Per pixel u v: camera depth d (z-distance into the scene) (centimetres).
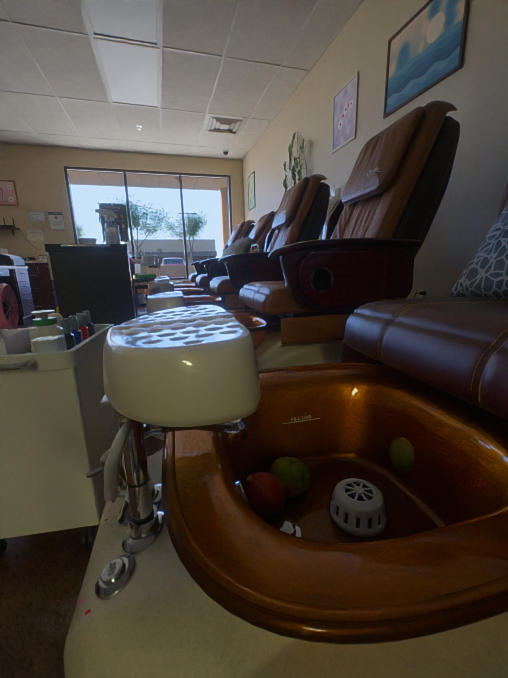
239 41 291.4
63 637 59.9
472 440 49.3
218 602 24.0
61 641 59.3
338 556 27.6
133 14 257.6
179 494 34.9
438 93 193.4
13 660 56.6
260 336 139.3
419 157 130.6
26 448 69.4
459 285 76.8
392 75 226.4
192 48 299.6
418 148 130.8
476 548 27.7
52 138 494.5
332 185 316.3
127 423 34.9
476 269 71.9
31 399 67.2
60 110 409.1
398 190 133.1
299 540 29.6
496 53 159.9
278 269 226.8
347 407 70.5
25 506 72.4
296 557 27.5
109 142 516.3
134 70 330.2
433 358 48.4
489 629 32.8
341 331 127.5
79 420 69.9
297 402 68.8
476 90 171.1
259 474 54.5
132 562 36.3
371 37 244.6
